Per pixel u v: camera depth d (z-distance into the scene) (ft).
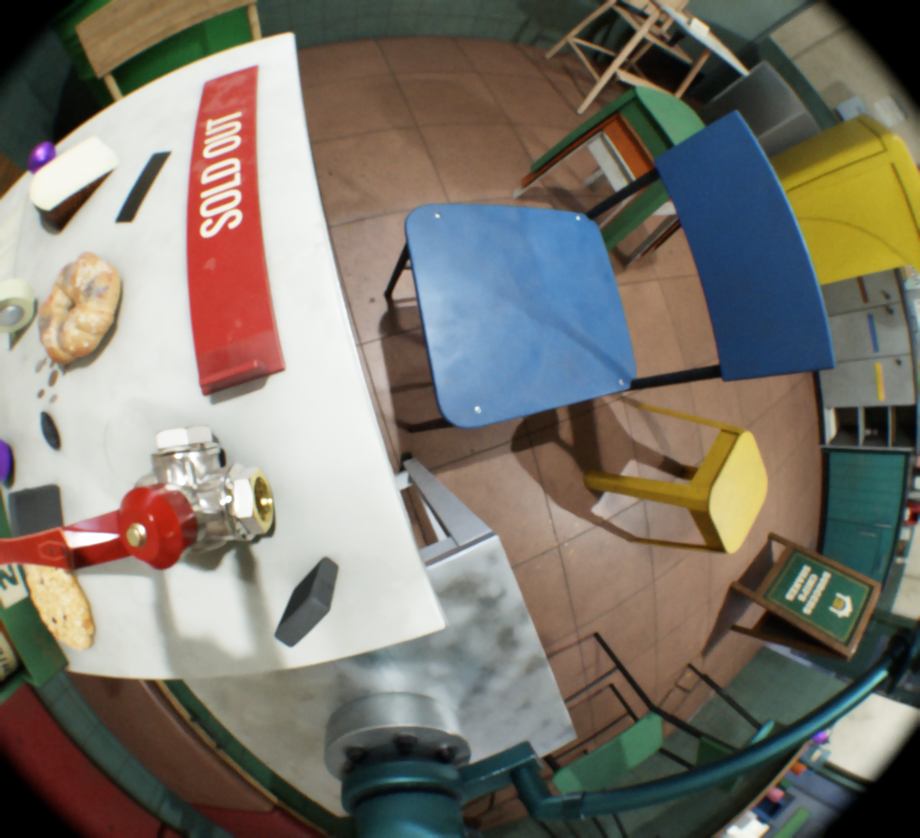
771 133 2.892
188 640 0.561
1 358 0.403
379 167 3.088
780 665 3.913
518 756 0.657
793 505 4.843
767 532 4.534
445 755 0.697
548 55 3.551
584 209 3.622
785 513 4.735
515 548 3.336
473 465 3.253
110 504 0.531
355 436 0.668
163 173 0.552
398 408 3.112
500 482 3.308
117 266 0.535
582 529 3.511
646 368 3.742
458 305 1.712
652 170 1.352
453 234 1.713
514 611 0.933
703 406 3.989
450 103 3.280
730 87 3.060
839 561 4.449
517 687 0.936
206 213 0.579
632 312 3.717
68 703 0.822
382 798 0.478
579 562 3.505
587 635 3.546
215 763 1.242
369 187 3.066
